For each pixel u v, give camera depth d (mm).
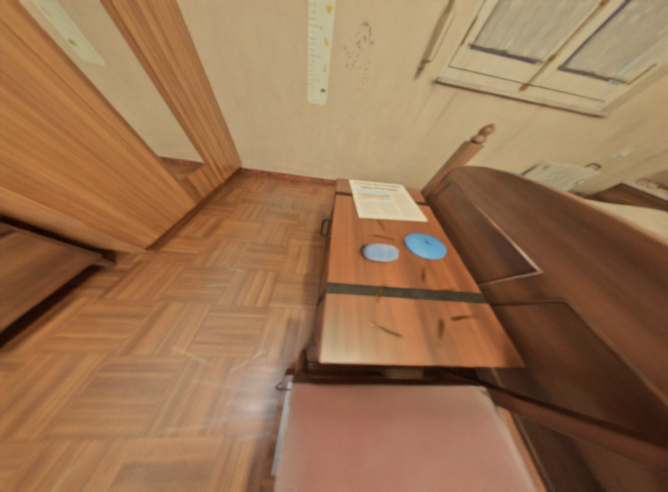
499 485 214
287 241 1014
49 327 580
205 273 798
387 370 634
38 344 547
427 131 1124
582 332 280
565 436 279
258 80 920
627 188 1102
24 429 433
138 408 484
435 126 1094
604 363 255
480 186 513
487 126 523
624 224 258
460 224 563
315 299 787
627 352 238
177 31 710
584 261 290
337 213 566
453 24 723
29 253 507
